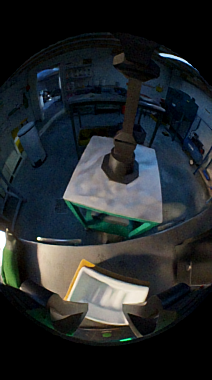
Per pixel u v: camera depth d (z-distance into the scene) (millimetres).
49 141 1830
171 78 1366
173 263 143
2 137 775
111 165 466
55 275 129
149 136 2059
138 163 516
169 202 1221
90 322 75
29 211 1056
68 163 1487
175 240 170
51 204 1138
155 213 389
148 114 2939
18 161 1481
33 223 986
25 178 1321
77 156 1569
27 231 919
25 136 961
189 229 179
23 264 121
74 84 1878
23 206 1077
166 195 1276
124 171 446
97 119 2355
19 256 128
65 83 1761
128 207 400
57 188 1257
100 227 835
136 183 461
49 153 1619
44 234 943
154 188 452
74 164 1478
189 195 1294
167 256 154
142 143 1473
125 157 426
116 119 2407
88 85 1820
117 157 423
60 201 1165
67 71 1407
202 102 755
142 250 165
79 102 832
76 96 912
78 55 952
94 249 165
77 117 2460
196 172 1624
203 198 1274
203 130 1214
